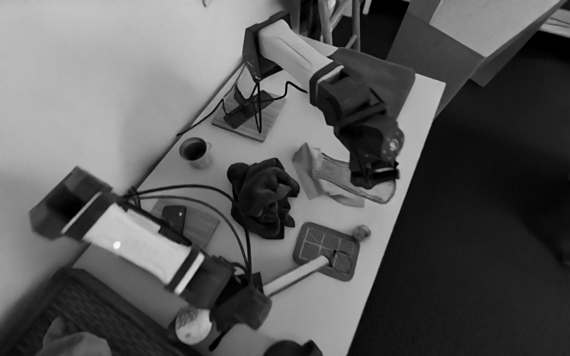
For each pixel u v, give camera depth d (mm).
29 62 472
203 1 767
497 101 1937
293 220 760
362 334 1313
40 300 650
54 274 658
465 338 1293
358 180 538
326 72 421
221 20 877
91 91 593
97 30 549
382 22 2373
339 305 669
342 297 677
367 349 1285
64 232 323
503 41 1144
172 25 711
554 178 1653
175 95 837
